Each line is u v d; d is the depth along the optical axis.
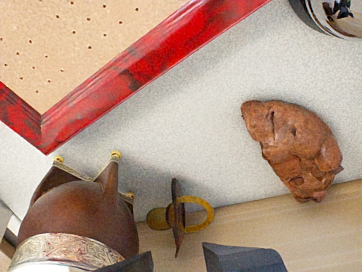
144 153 0.327
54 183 0.308
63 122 0.271
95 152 0.329
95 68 0.248
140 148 0.324
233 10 0.216
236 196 0.355
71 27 0.231
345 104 0.288
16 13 0.226
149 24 0.228
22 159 0.337
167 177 0.343
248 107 0.285
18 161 0.339
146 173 0.341
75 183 0.290
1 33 0.235
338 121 0.298
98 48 0.239
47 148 0.286
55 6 0.223
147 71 0.243
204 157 0.327
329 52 0.263
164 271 0.332
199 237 0.346
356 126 0.301
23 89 0.260
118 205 0.284
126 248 0.270
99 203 0.272
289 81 0.279
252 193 0.352
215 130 0.309
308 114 0.282
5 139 0.324
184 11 0.220
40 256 0.239
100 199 0.276
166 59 0.237
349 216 0.312
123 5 0.222
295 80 0.278
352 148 0.315
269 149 0.284
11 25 0.231
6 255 0.605
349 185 0.332
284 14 0.248
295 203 0.338
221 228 0.346
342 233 0.303
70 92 0.258
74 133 0.277
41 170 0.345
